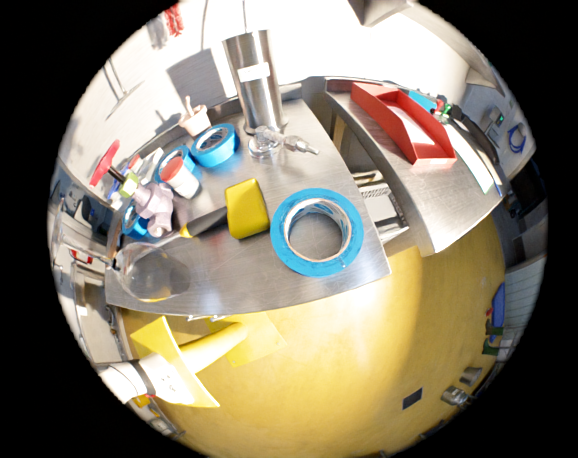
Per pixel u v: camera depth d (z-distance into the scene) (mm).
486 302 655
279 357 817
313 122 324
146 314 892
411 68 281
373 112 287
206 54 194
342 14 121
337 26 174
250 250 214
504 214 1022
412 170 233
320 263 165
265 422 493
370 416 450
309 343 855
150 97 217
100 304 512
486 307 627
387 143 262
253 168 273
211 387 651
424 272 967
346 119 337
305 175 259
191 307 181
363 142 305
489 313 526
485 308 628
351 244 171
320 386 694
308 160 272
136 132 289
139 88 155
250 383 711
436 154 249
